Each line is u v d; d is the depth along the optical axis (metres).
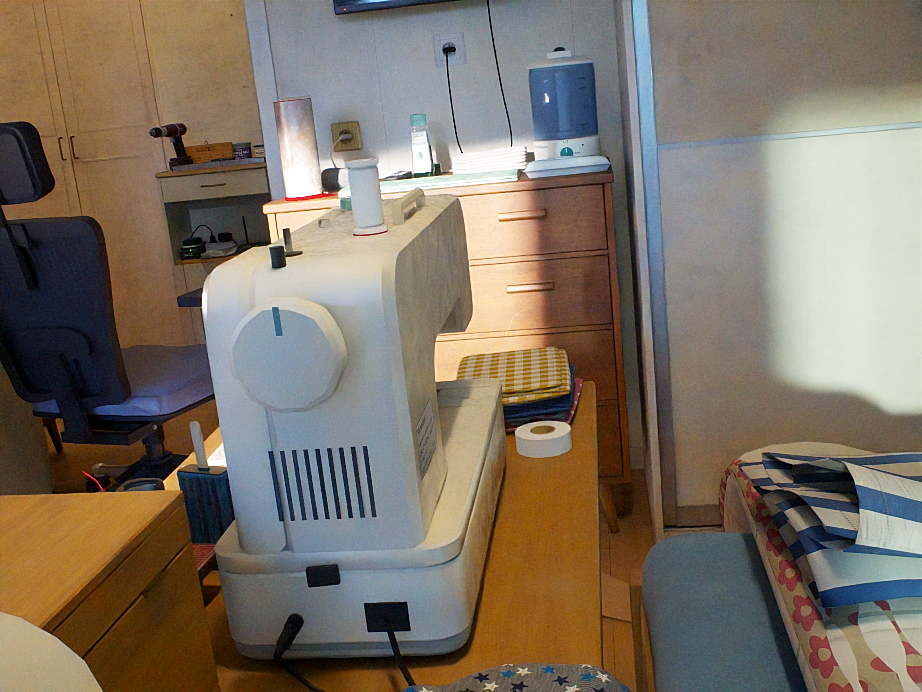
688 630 1.096
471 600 0.728
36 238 2.404
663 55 2.113
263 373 0.630
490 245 2.382
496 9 2.695
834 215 2.155
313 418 0.667
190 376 2.692
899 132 2.097
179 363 2.821
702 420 2.302
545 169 2.356
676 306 2.243
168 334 4.759
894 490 0.879
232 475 0.685
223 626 0.791
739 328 2.240
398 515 0.678
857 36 2.060
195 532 0.896
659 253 2.220
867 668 0.786
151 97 4.483
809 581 0.906
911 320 2.192
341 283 0.646
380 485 0.674
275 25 2.771
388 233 0.741
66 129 4.568
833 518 0.864
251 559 0.699
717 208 2.180
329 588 0.697
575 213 2.341
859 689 0.767
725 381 2.273
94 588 0.551
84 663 0.167
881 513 0.848
